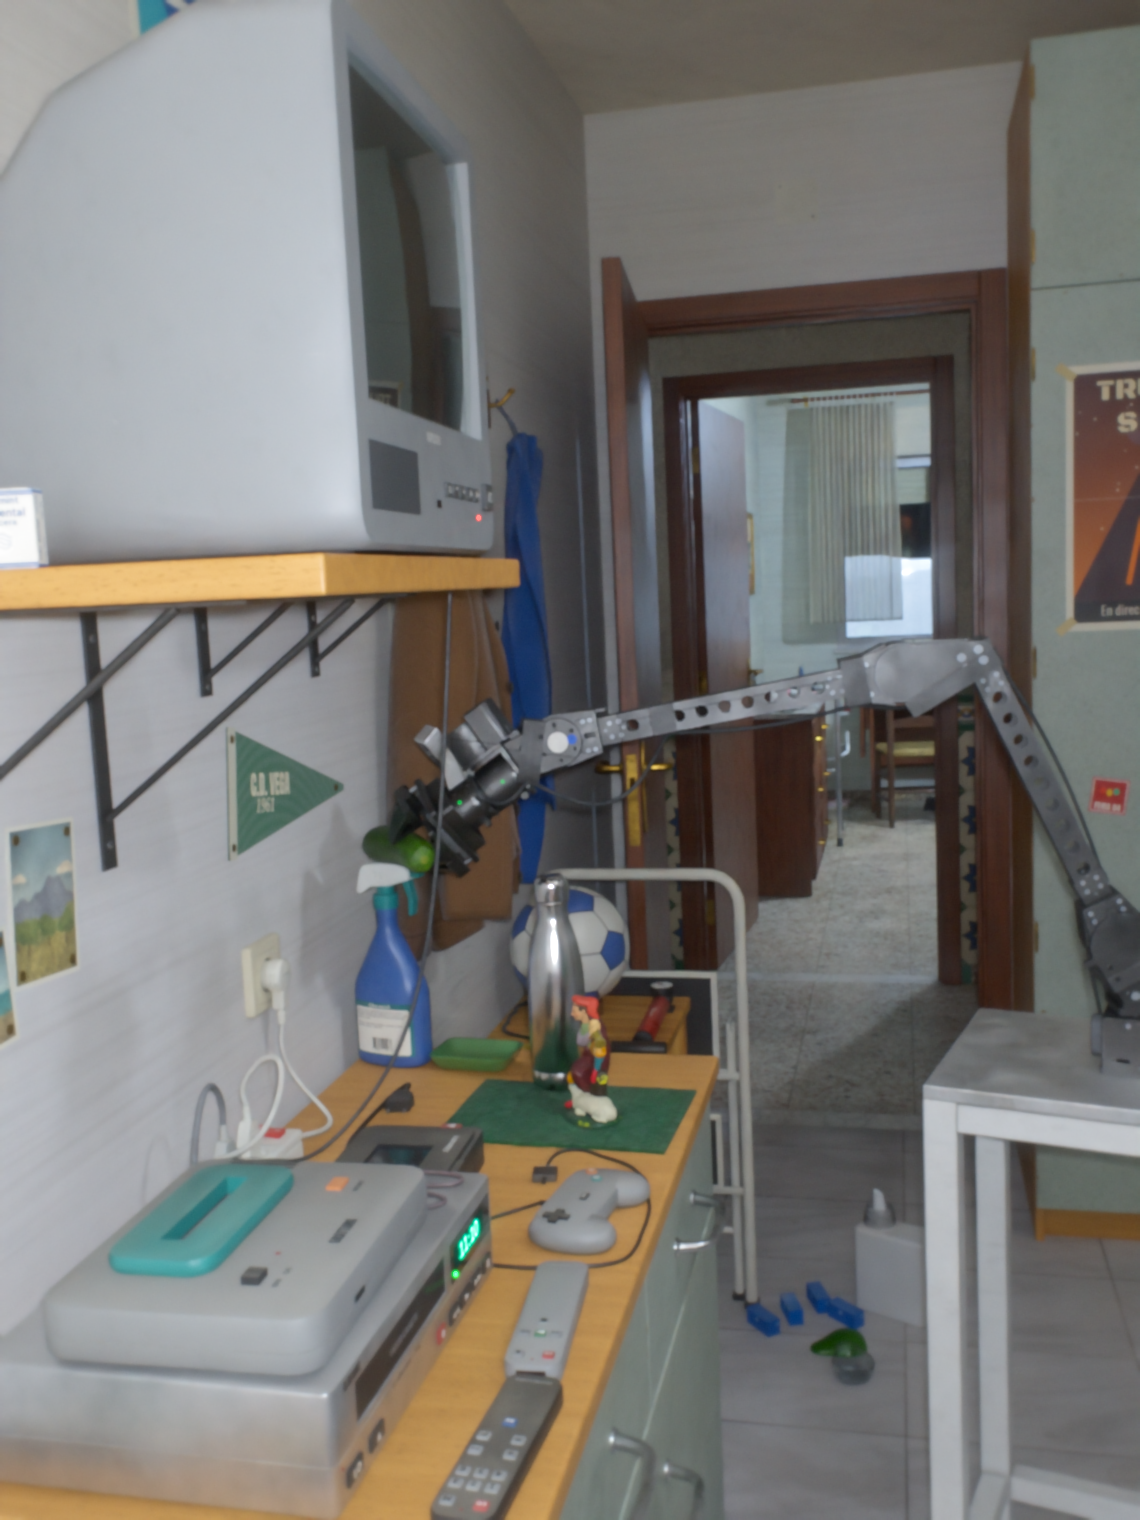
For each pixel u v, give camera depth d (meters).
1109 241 2.744
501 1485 0.965
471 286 1.210
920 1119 3.737
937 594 4.790
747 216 3.476
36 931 1.249
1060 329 2.783
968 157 3.351
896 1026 4.507
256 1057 1.669
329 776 1.895
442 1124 1.544
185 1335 0.970
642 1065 1.844
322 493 0.917
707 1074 1.799
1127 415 2.775
